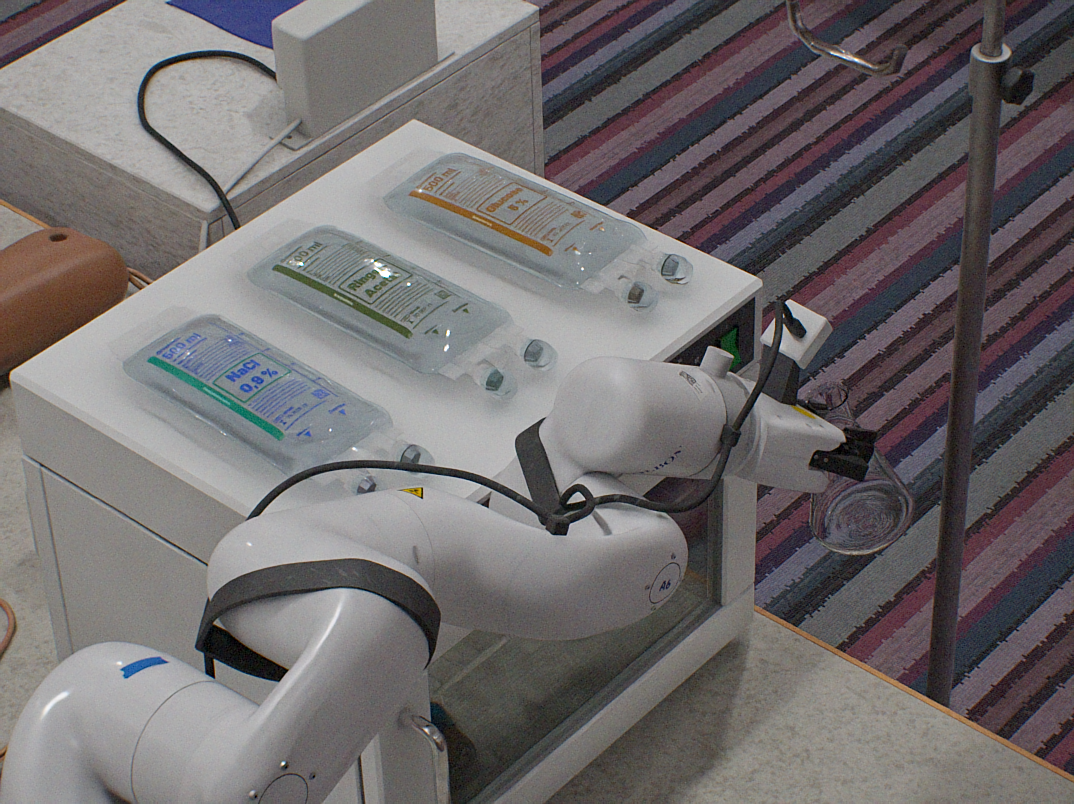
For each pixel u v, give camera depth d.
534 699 2.355
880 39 4.657
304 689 1.567
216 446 2.077
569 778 2.305
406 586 1.608
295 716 1.564
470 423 2.091
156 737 1.579
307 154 2.977
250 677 2.134
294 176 2.974
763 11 4.737
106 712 1.604
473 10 3.190
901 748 2.349
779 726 2.373
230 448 2.075
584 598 1.760
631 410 1.800
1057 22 4.686
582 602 1.760
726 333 2.211
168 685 1.601
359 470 2.014
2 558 2.565
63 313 2.753
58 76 3.101
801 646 2.448
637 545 1.781
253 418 2.049
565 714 2.340
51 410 2.137
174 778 1.564
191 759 1.559
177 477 2.059
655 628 2.419
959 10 4.724
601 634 2.415
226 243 2.281
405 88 3.064
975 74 2.428
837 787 2.316
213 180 2.913
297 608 1.605
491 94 3.187
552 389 2.121
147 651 1.638
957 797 2.304
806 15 4.723
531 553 1.739
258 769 1.552
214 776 1.548
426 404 2.110
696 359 2.191
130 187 2.964
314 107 2.966
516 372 2.138
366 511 1.693
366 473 2.049
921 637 3.533
